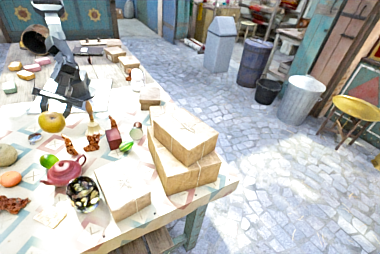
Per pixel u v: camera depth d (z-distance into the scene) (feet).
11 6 10.798
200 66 12.100
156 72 10.760
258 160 6.413
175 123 2.192
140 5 18.286
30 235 1.745
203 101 8.927
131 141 2.504
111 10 13.148
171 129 2.105
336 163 6.719
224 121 7.909
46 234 1.765
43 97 2.162
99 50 5.160
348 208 5.372
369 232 4.902
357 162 6.862
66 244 1.722
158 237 3.652
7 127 2.734
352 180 6.182
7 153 2.181
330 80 7.775
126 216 1.933
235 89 10.210
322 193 5.670
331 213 5.198
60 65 2.154
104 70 4.433
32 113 2.989
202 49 14.222
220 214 4.843
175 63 12.042
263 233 4.595
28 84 3.646
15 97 3.294
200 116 7.996
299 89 7.250
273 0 15.702
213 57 10.961
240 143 6.977
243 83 10.366
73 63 2.262
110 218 1.935
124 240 1.949
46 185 2.130
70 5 11.980
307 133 7.884
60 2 2.499
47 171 2.265
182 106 8.405
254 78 10.090
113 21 13.581
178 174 2.001
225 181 2.430
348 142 7.687
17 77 3.794
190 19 15.592
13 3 10.768
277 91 8.635
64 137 2.398
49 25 2.326
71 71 2.287
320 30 7.505
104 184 1.939
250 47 9.267
